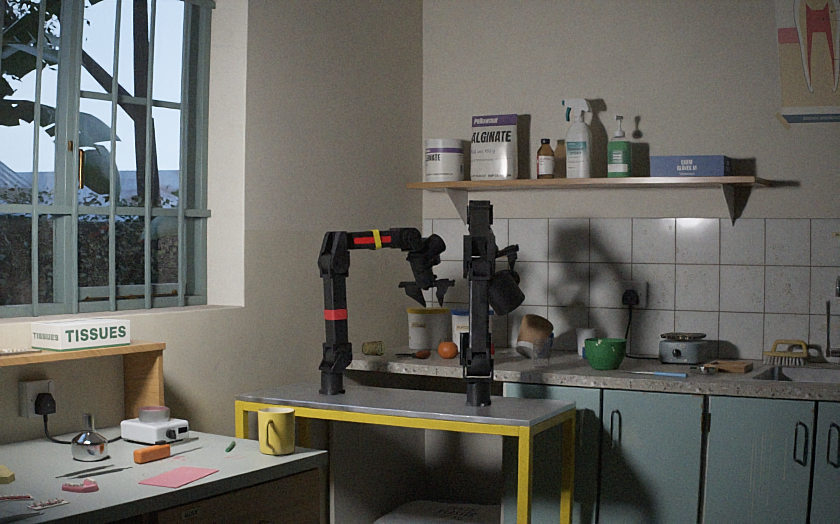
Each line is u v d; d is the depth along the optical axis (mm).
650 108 3359
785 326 3127
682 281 3306
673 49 3307
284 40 3125
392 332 3672
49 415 2354
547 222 3552
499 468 3655
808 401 2528
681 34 3289
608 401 2822
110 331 2401
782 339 3063
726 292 3229
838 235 3028
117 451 2249
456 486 3748
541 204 3578
